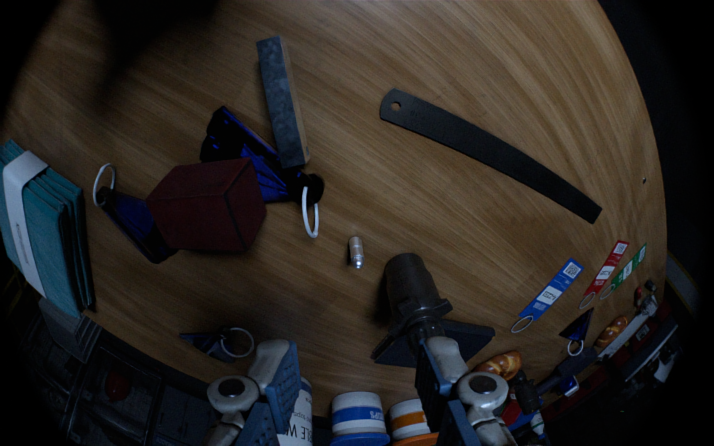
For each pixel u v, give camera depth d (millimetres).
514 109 216
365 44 188
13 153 154
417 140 229
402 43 188
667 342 1247
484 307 347
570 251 313
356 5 171
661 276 436
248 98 202
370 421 392
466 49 190
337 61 193
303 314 325
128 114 192
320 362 384
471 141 228
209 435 50
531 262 313
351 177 242
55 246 188
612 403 4057
